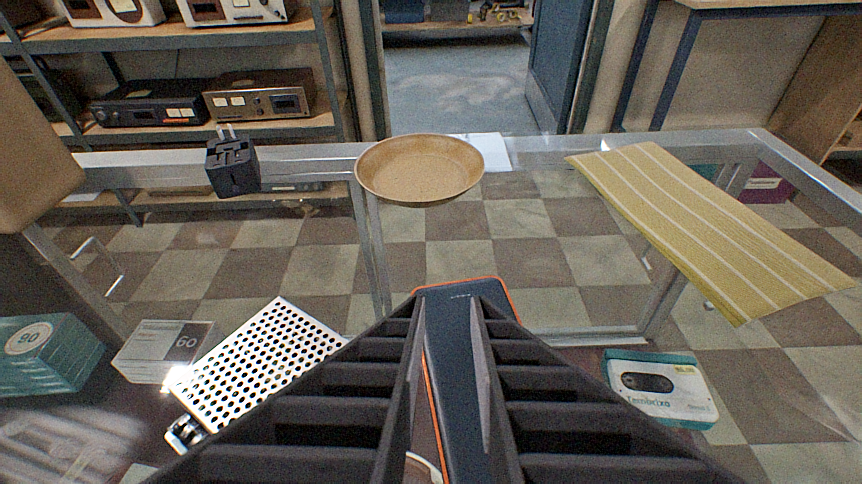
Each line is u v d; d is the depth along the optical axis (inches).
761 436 44.21
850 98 64.69
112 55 70.51
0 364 19.26
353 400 3.22
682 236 14.55
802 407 46.50
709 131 21.90
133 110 62.63
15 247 25.18
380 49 72.30
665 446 2.79
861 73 62.93
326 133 64.28
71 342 21.07
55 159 17.62
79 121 67.75
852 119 64.92
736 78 75.14
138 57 70.80
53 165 17.54
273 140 81.89
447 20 159.66
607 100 77.53
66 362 20.69
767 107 79.05
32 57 56.68
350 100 76.35
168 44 55.09
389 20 157.84
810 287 12.55
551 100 92.58
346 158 20.68
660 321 31.62
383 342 4.36
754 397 47.58
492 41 164.46
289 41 55.11
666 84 61.32
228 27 56.57
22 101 16.22
